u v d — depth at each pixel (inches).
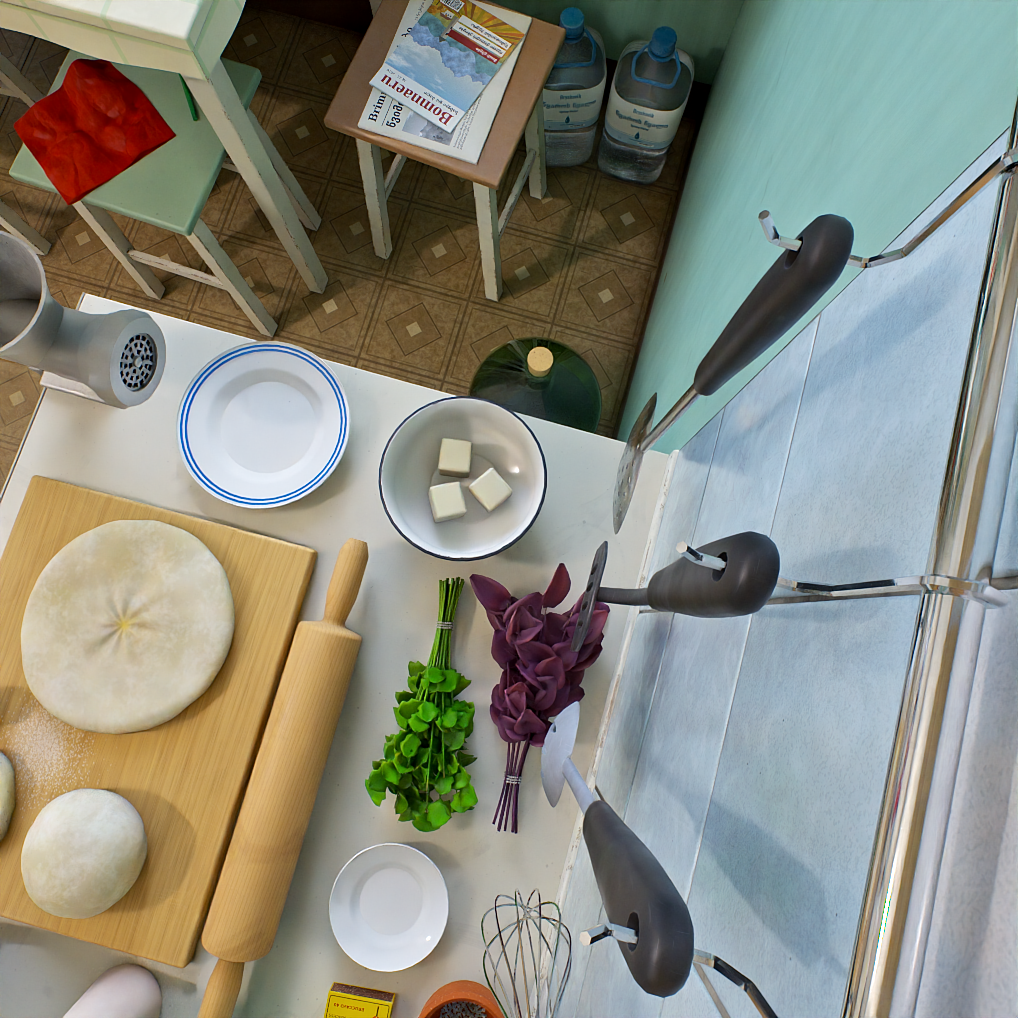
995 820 5.73
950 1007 5.64
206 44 34.01
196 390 25.12
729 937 9.94
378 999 22.16
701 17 54.73
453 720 22.96
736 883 10.21
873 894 5.36
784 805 9.40
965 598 5.55
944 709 5.41
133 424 25.56
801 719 9.61
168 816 22.89
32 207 63.00
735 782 11.28
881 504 9.07
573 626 22.98
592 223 63.26
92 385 20.75
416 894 22.99
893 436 9.27
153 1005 22.11
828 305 13.30
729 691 12.78
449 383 60.80
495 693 24.00
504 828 22.85
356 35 66.00
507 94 45.82
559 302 62.06
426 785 22.58
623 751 19.99
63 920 22.37
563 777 15.67
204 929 21.50
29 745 23.19
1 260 20.06
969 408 5.93
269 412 25.48
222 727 23.34
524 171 56.42
